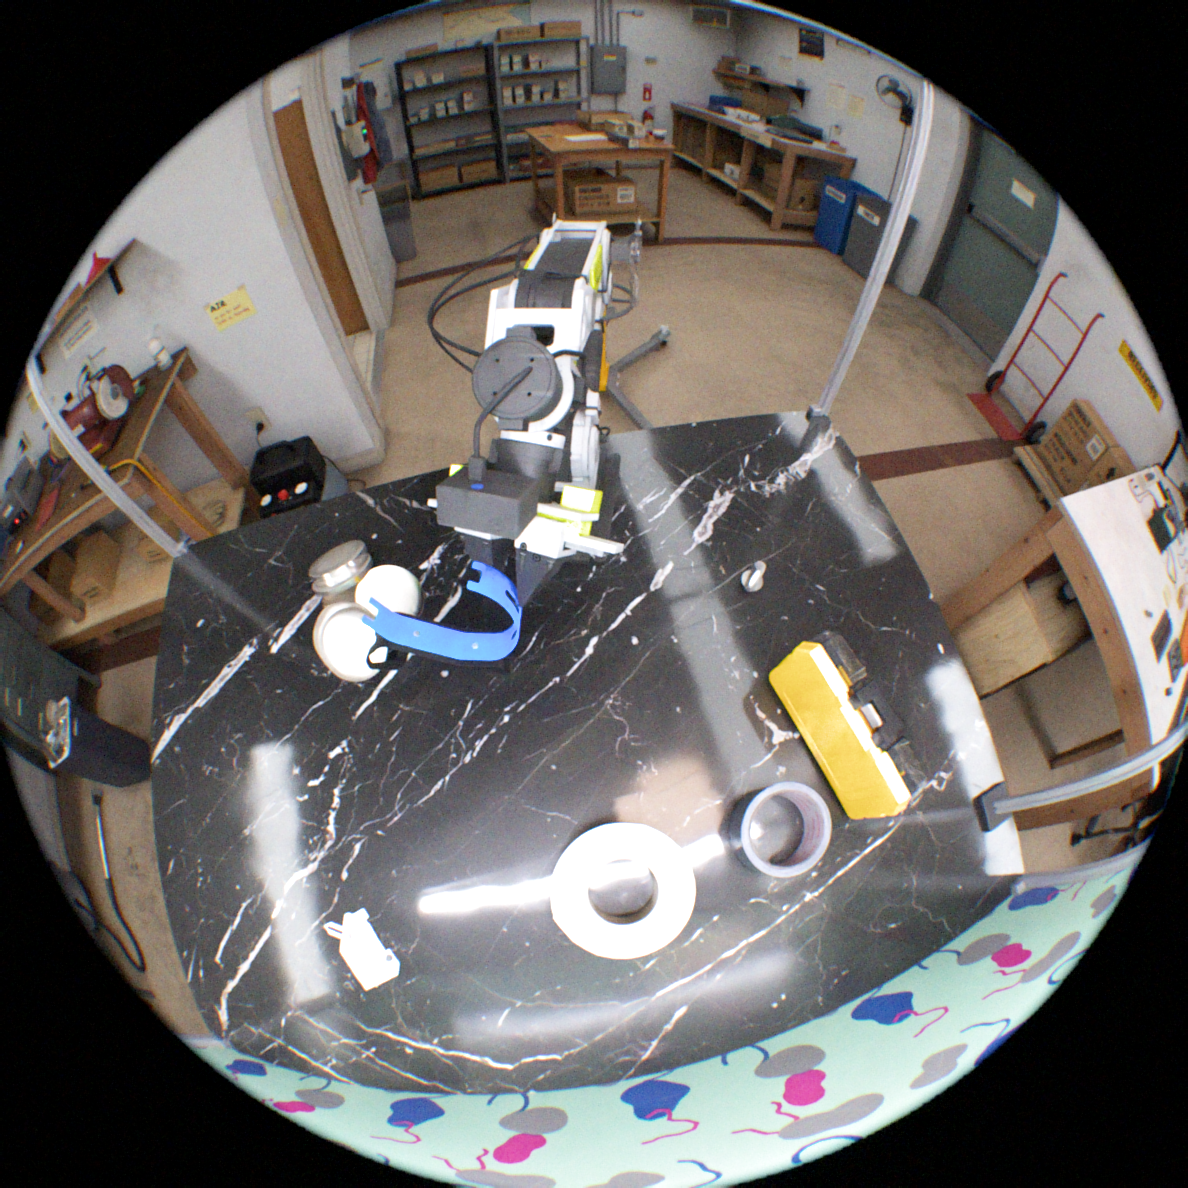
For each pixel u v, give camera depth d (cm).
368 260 209.5
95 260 52.6
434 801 54.7
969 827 49.9
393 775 56.0
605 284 53.6
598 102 345.4
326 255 201.0
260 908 46.1
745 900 48.7
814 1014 40.4
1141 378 107.4
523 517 34.6
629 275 274.3
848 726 46.1
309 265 125.8
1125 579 68.2
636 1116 28.5
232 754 56.0
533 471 40.6
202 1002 35.5
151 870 114.3
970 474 198.9
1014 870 45.4
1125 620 63.4
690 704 60.3
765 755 56.9
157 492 107.7
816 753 54.9
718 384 220.9
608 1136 24.9
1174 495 87.3
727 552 70.4
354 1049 37.5
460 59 257.9
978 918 43.1
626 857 47.2
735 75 284.0
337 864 50.2
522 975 44.9
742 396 217.1
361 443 187.8
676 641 64.2
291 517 74.9
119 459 90.2
